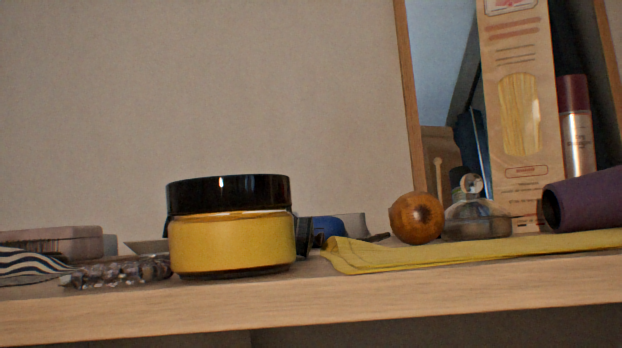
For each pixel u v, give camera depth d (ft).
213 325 1.094
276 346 3.296
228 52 3.380
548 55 2.096
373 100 3.326
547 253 1.162
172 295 1.100
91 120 3.405
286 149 3.340
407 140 3.307
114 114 3.399
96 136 3.399
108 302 1.106
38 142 3.415
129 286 1.209
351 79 3.338
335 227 2.245
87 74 3.417
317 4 3.366
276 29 3.372
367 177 3.310
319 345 3.284
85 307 1.108
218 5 3.395
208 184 1.160
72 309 1.109
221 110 3.368
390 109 3.319
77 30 3.431
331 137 3.330
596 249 1.166
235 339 2.813
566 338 3.218
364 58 3.339
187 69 3.388
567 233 1.756
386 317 1.079
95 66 3.417
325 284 1.087
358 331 3.276
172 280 1.273
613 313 3.210
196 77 3.384
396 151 3.308
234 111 3.364
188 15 3.401
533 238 1.607
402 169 3.302
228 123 3.363
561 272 1.066
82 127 3.406
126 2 3.424
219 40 3.386
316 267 1.313
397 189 3.298
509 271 1.071
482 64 2.182
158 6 3.413
